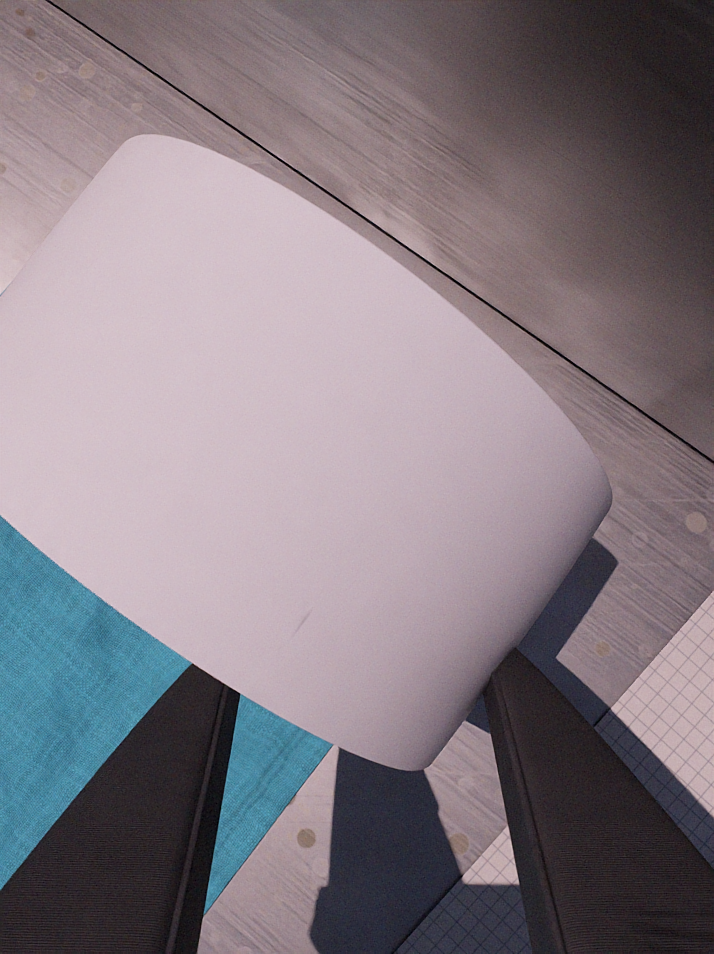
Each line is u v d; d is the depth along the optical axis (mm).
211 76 246
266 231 119
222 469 114
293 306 116
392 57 170
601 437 251
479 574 130
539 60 140
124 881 110
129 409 116
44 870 112
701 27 111
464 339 119
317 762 243
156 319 119
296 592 116
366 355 116
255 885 240
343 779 242
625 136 142
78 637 253
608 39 125
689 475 248
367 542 119
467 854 237
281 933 237
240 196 121
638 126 138
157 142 136
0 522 260
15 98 283
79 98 281
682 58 118
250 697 117
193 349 116
